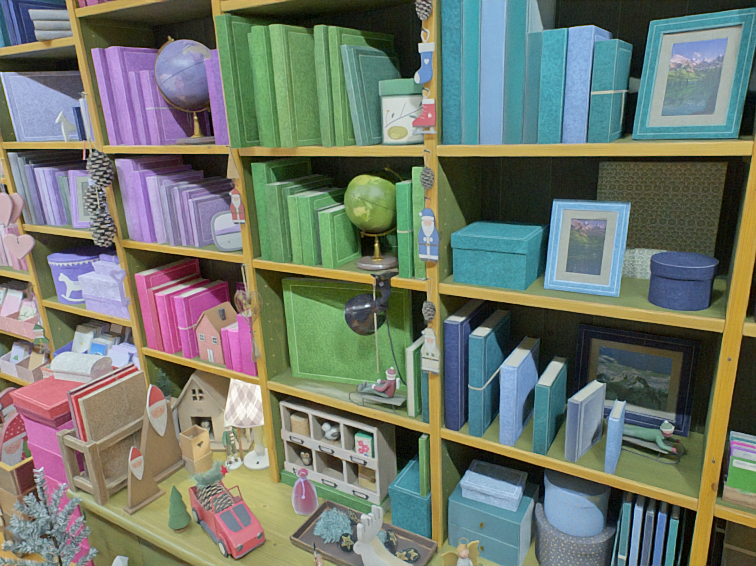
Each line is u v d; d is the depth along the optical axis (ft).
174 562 6.208
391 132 4.675
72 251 8.546
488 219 5.484
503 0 3.972
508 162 5.222
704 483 4.129
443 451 5.422
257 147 5.442
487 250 4.604
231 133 5.361
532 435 5.111
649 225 4.561
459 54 4.234
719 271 4.590
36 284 8.422
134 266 7.246
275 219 5.604
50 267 8.568
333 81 4.775
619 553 4.786
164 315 7.087
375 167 5.981
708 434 4.020
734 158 4.320
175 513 5.963
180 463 7.155
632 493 4.737
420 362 5.419
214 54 5.436
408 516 5.723
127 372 7.009
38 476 6.361
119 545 6.793
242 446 7.469
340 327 6.046
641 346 5.030
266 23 5.453
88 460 6.386
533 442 4.830
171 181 6.735
